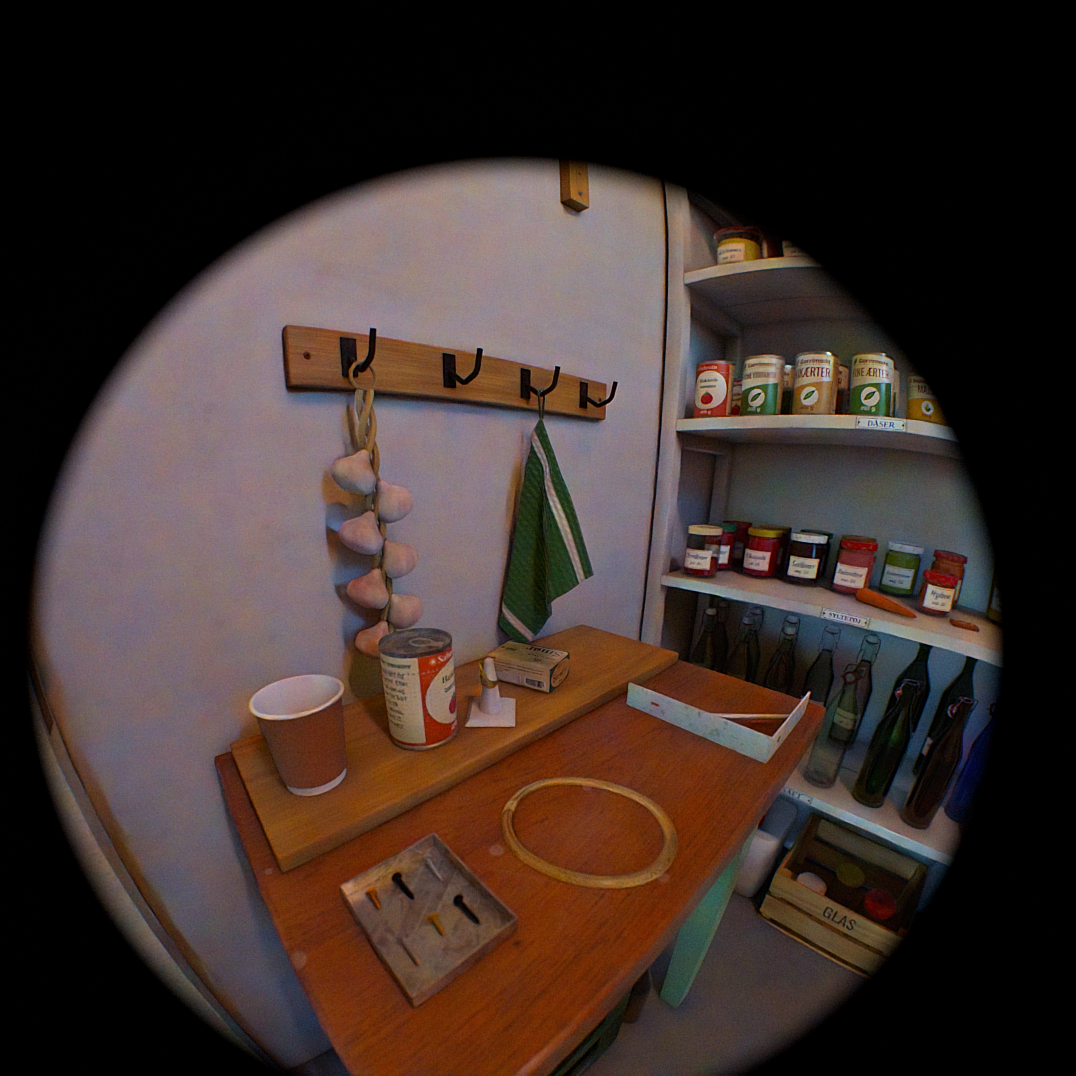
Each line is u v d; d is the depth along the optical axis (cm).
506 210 49.6
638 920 27.6
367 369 43.9
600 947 25.9
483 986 23.6
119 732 38.4
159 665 39.8
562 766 43.8
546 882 30.8
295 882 30.2
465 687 56.6
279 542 44.8
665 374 80.4
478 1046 20.4
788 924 90.5
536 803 38.8
